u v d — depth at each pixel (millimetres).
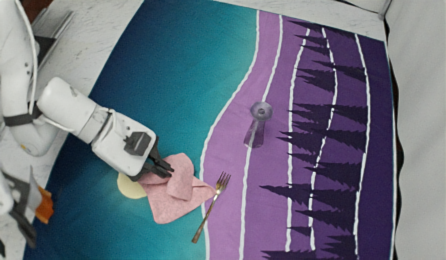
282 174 826
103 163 804
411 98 870
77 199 751
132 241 713
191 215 757
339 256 722
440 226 558
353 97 971
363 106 956
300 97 955
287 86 973
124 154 641
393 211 786
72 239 698
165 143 850
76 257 676
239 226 750
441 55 710
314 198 797
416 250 640
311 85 982
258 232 746
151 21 1083
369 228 759
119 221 734
